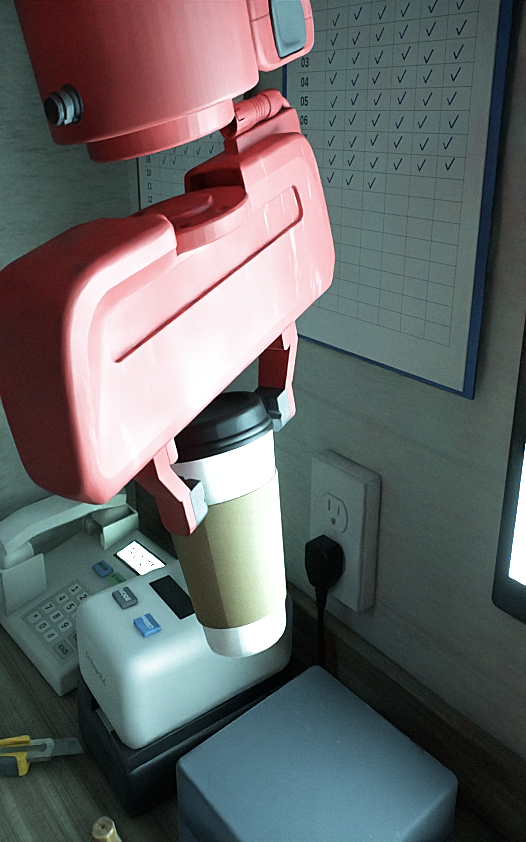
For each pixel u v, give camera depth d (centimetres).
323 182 59.8
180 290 28.4
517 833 55.8
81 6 23.2
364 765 49.7
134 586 63.9
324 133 58.6
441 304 52.4
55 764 63.8
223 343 30.7
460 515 56.7
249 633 35.0
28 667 75.0
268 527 34.5
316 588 66.1
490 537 54.8
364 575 64.7
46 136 81.3
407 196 53.0
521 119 46.2
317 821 45.8
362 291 58.6
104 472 25.4
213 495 33.0
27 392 24.7
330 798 47.4
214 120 26.8
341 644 69.3
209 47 24.5
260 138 33.8
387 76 52.3
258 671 62.9
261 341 33.1
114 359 25.8
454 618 59.4
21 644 76.5
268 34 28.5
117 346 25.9
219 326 30.3
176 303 28.3
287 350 36.7
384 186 54.6
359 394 63.3
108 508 86.7
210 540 33.5
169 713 57.7
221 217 27.9
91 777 62.6
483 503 54.7
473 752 57.9
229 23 25.1
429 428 57.5
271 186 32.6
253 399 34.8
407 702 63.2
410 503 60.9
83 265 23.4
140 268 24.8
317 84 58.1
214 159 33.0
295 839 44.7
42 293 23.5
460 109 48.0
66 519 82.3
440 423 56.5
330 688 56.3
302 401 70.0
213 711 61.3
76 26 23.5
